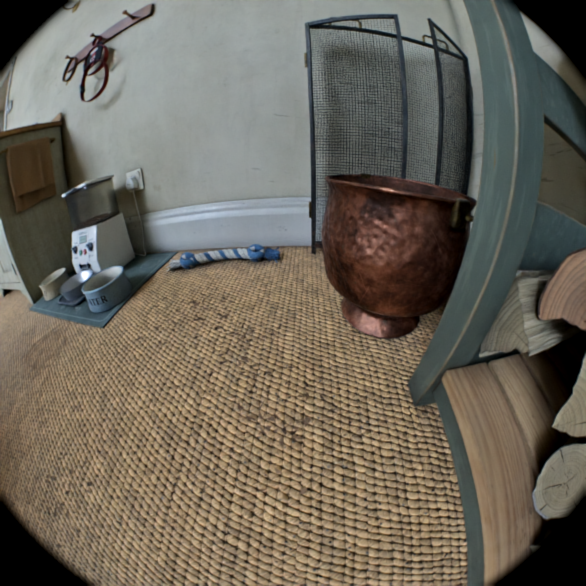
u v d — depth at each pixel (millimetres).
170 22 297
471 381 182
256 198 708
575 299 70
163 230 765
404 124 388
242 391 304
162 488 161
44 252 558
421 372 253
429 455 189
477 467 104
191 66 437
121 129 544
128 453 191
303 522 143
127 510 117
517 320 134
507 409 136
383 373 317
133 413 249
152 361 345
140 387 293
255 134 588
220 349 378
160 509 135
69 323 421
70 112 436
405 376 306
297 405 283
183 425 247
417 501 141
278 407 281
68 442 164
